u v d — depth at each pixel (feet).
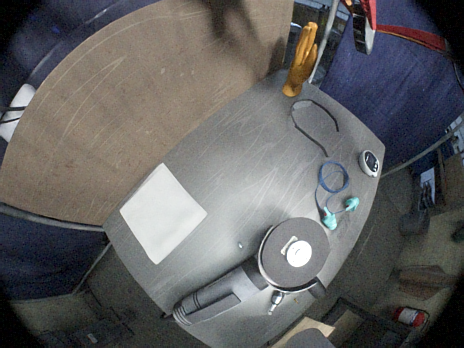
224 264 0.818
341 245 0.783
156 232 0.887
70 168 0.482
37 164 0.278
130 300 2.764
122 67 0.430
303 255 0.568
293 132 1.127
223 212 0.939
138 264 0.819
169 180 1.011
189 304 0.584
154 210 0.945
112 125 0.592
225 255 0.839
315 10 4.242
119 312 2.504
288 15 0.774
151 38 0.419
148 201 0.969
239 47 0.831
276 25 0.827
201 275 0.795
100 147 0.601
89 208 0.727
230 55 0.845
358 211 0.853
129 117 0.651
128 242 0.879
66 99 0.298
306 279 0.549
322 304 2.496
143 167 0.997
